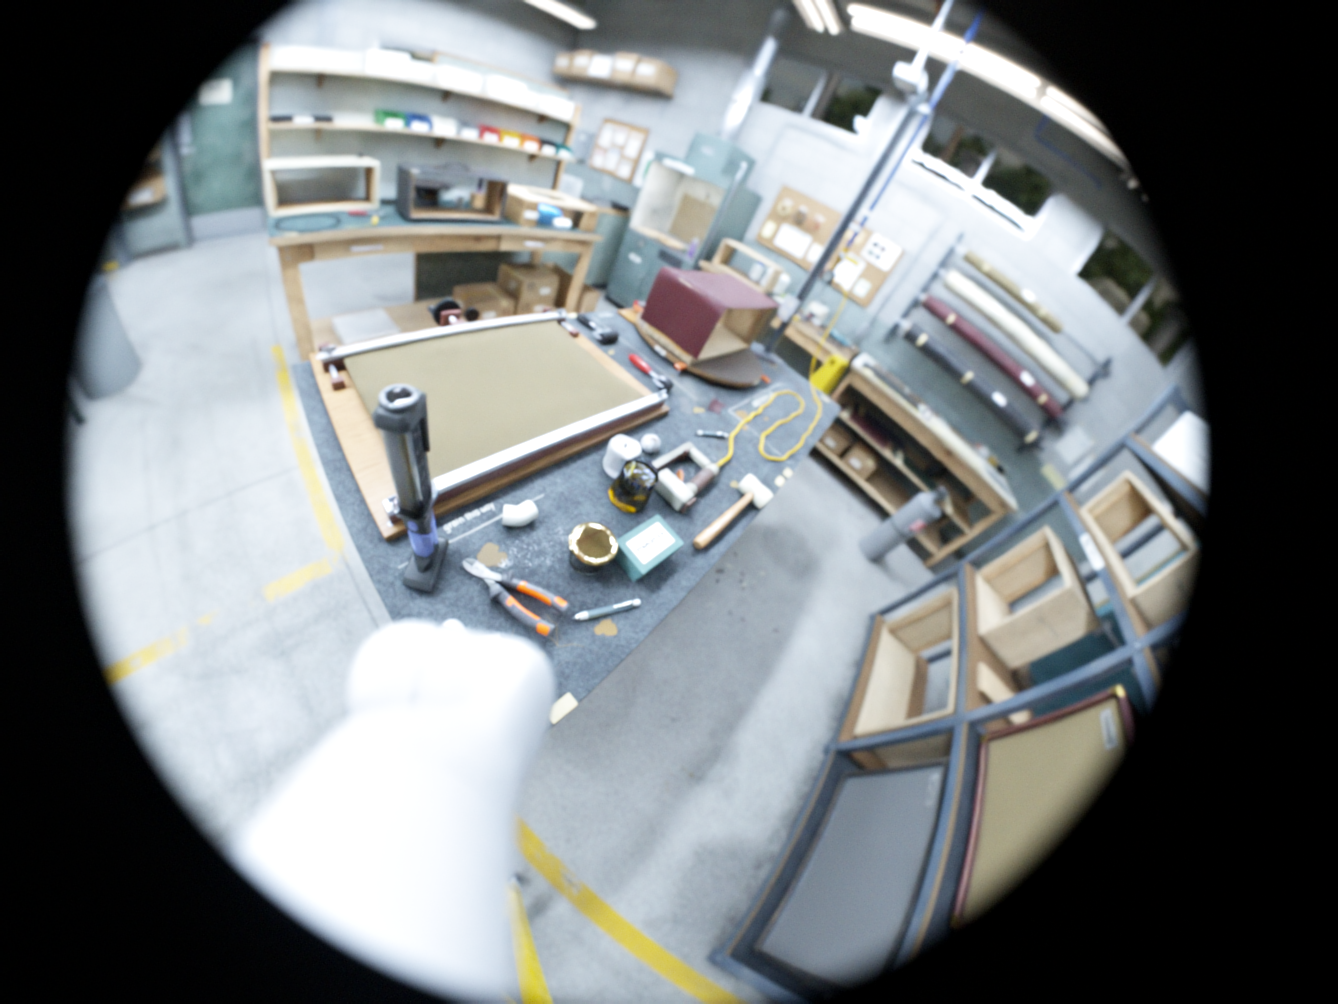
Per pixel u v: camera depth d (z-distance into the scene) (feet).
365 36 6.124
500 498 2.173
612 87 10.640
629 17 8.774
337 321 5.677
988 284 6.487
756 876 2.755
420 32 7.094
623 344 4.186
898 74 2.403
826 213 8.434
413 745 0.243
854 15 3.819
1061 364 5.406
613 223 10.964
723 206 8.459
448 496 1.934
